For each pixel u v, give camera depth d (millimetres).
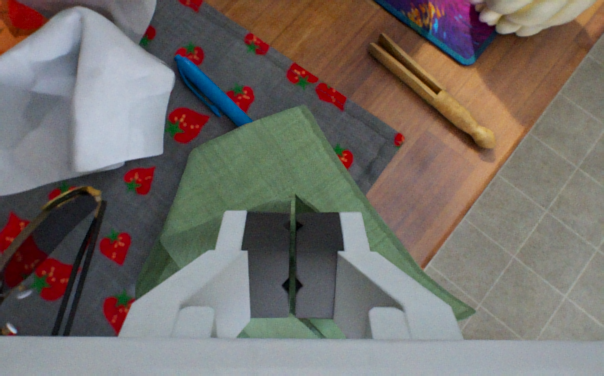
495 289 1217
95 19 266
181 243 237
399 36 359
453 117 333
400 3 363
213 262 92
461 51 355
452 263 1230
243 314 101
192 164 306
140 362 61
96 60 263
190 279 87
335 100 344
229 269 92
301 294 102
